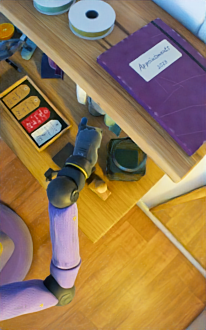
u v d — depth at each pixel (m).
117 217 0.759
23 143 0.792
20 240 1.413
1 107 0.815
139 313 1.515
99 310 1.506
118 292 1.540
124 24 0.443
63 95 0.838
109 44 0.429
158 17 0.453
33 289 0.615
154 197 1.347
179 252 1.621
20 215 1.612
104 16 0.420
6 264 1.367
